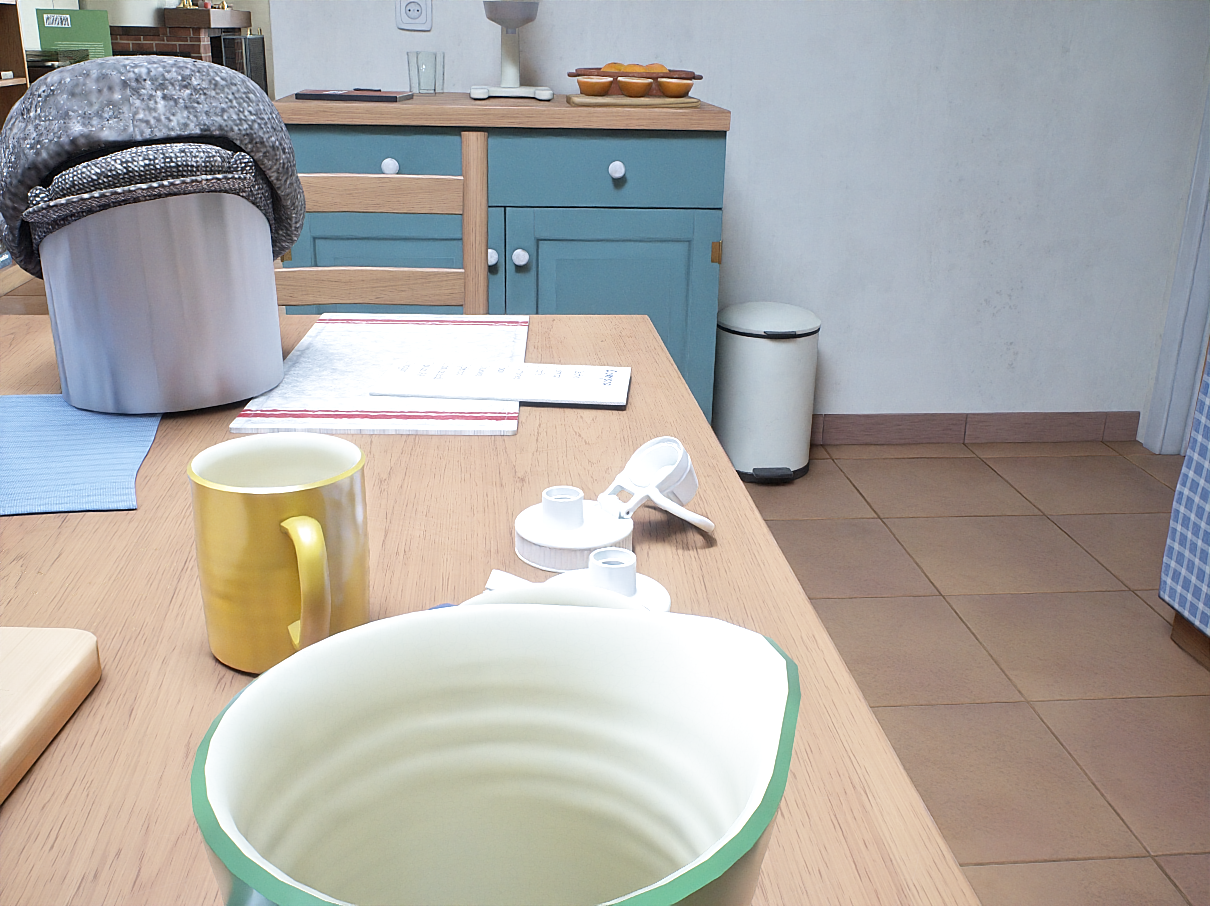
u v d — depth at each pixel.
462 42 2.814
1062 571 2.510
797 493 2.898
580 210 2.491
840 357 3.175
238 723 0.194
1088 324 3.216
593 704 0.232
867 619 2.283
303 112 2.346
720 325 2.911
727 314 2.906
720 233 2.537
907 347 3.185
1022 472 3.075
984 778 1.802
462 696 0.233
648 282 2.558
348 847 0.225
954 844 1.653
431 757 0.233
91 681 0.546
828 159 2.995
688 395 1.016
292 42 2.776
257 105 0.917
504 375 1.031
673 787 0.223
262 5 7.705
